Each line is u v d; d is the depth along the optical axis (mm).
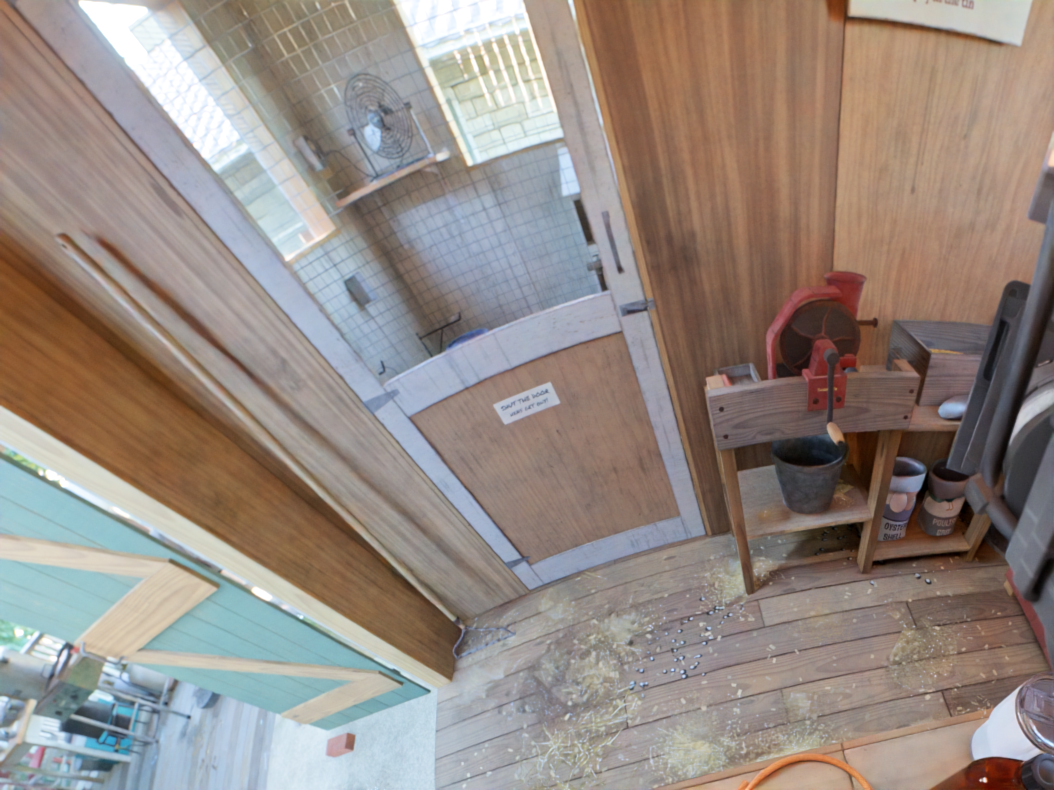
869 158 407
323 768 1417
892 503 1318
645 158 356
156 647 571
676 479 1284
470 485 987
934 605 1549
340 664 1067
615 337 730
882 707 1457
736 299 708
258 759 1431
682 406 1002
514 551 1331
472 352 614
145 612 462
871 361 957
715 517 1526
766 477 1308
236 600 618
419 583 1095
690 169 394
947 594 1562
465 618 1553
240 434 452
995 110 304
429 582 1269
